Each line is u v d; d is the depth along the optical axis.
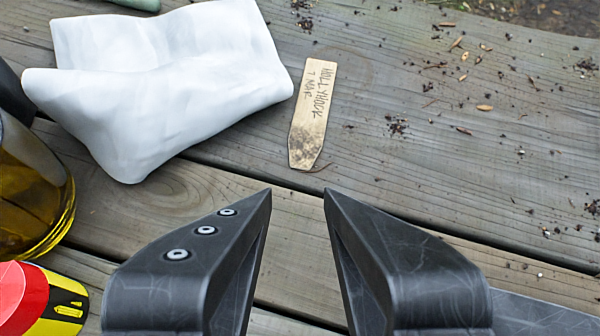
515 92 0.310
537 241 0.251
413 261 0.078
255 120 0.283
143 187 0.253
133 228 0.240
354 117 0.289
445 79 0.312
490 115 0.297
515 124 0.295
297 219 0.248
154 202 0.248
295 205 0.253
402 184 0.265
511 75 0.318
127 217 0.243
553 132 0.293
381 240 0.090
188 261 0.078
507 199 0.264
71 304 0.198
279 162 0.267
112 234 0.237
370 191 0.261
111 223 0.240
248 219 0.106
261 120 0.283
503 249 0.256
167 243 0.087
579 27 1.545
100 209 0.244
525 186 0.270
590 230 0.257
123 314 0.069
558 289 0.237
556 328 0.217
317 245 0.241
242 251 0.099
